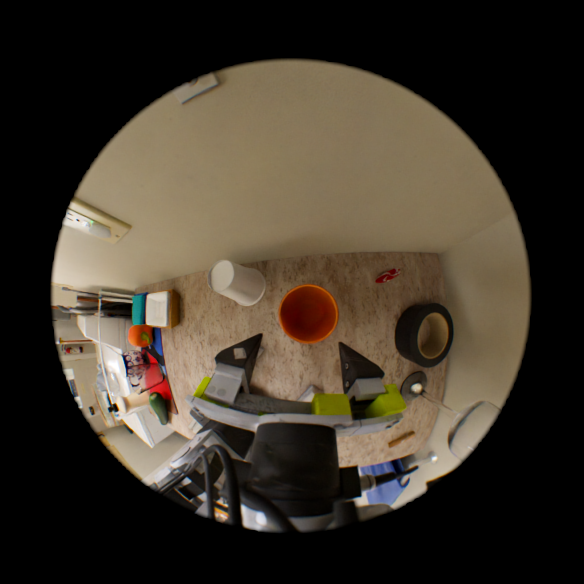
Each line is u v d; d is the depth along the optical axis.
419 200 0.095
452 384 0.156
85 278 0.154
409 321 0.181
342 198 0.115
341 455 0.189
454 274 0.181
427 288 0.212
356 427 0.062
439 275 0.209
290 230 0.175
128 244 0.123
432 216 0.112
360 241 0.204
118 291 0.362
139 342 0.244
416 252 0.224
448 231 0.131
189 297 0.295
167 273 0.276
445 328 0.159
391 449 0.168
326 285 0.248
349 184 0.096
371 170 0.077
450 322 0.154
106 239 0.085
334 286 0.245
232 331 0.265
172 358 0.286
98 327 0.215
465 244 0.139
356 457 0.181
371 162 0.069
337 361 0.227
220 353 0.100
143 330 0.266
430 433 0.158
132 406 0.205
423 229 0.145
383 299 0.227
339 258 0.250
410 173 0.068
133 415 0.267
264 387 0.241
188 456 0.079
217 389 0.076
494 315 0.087
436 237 0.157
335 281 0.246
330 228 0.171
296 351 0.241
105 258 0.126
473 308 0.135
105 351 0.347
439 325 0.174
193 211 0.112
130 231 0.102
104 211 0.054
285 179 0.093
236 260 0.261
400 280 0.225
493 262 0.084
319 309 0.239
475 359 0.115
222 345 0.265
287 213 0.140
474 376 0.106
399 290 0.224
